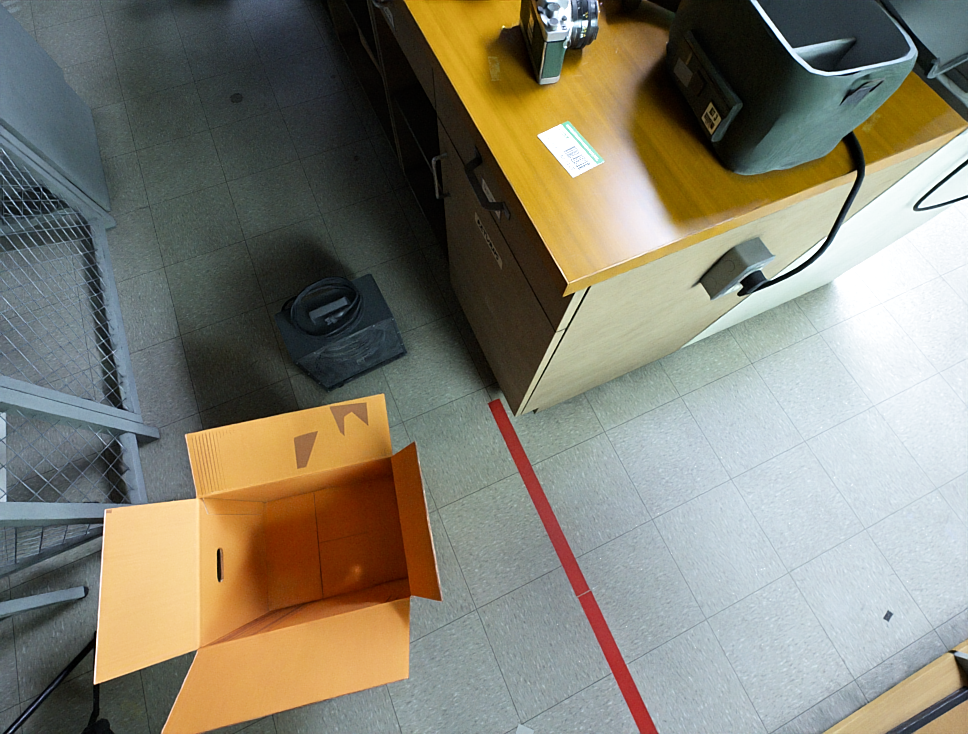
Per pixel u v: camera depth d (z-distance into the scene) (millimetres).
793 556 1247
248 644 851
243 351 1414
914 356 1467
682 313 923
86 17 1917
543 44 551
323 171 1666
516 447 1331
